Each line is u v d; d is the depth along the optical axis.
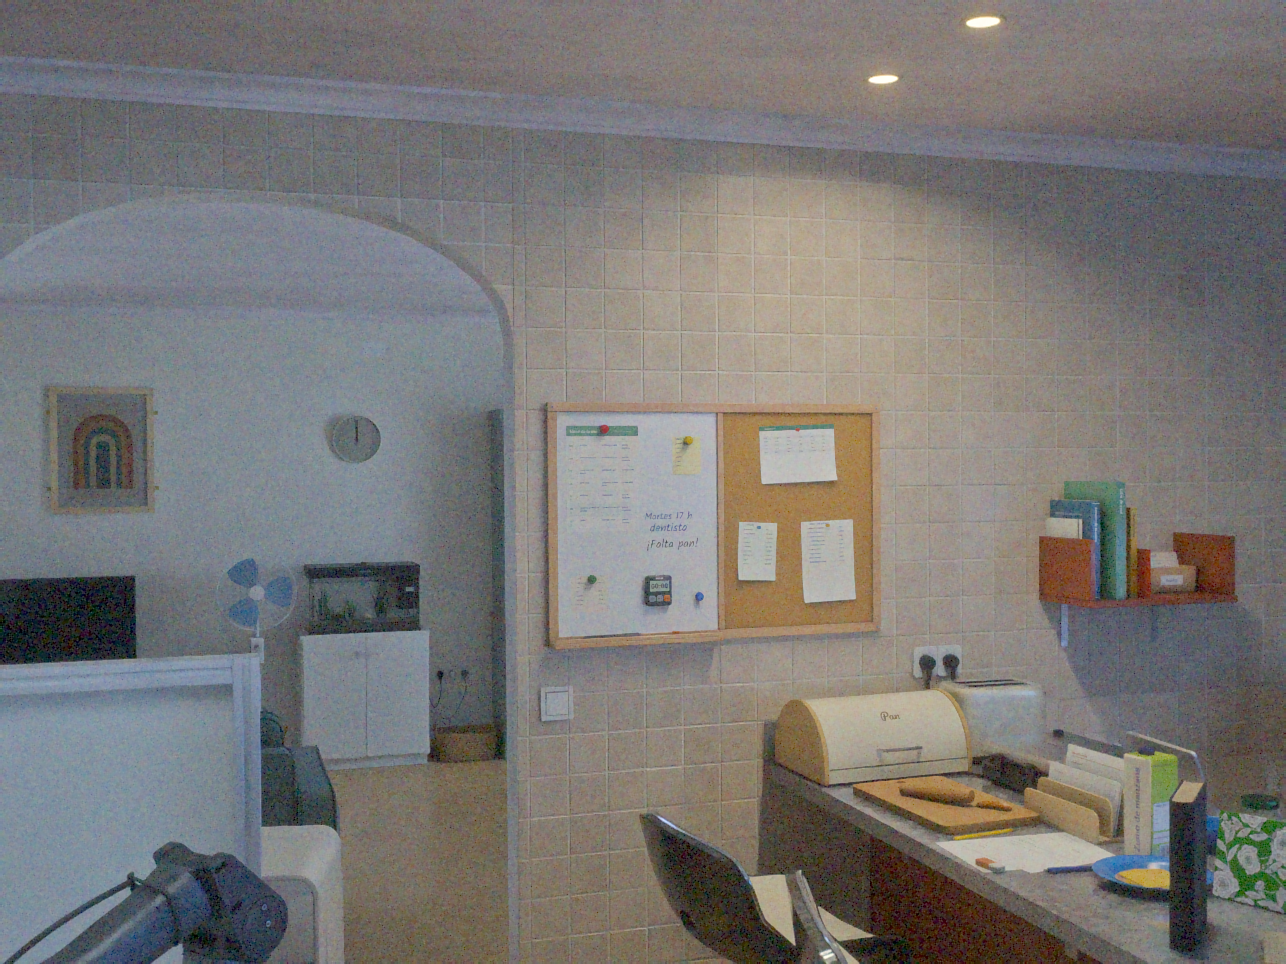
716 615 3.521
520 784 3.384
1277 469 4.063
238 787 1.602
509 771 3.467
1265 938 2.158
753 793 3.571
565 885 3.422
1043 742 3.277
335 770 7.573
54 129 3.044
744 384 3.548
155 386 7.559
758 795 3.575
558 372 3.399
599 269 3.427
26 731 1.560
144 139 3.102
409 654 7.651
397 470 7.964
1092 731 3.881
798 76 3.164
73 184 3.058
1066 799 2.900
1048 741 3.288
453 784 7.219
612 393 3.441
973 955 3.177
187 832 1.614
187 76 3.075
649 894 3.489
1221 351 3.996
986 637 3.773
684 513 3.491
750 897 2.721
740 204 3.538
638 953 3.482
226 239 5.375
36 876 1.565
